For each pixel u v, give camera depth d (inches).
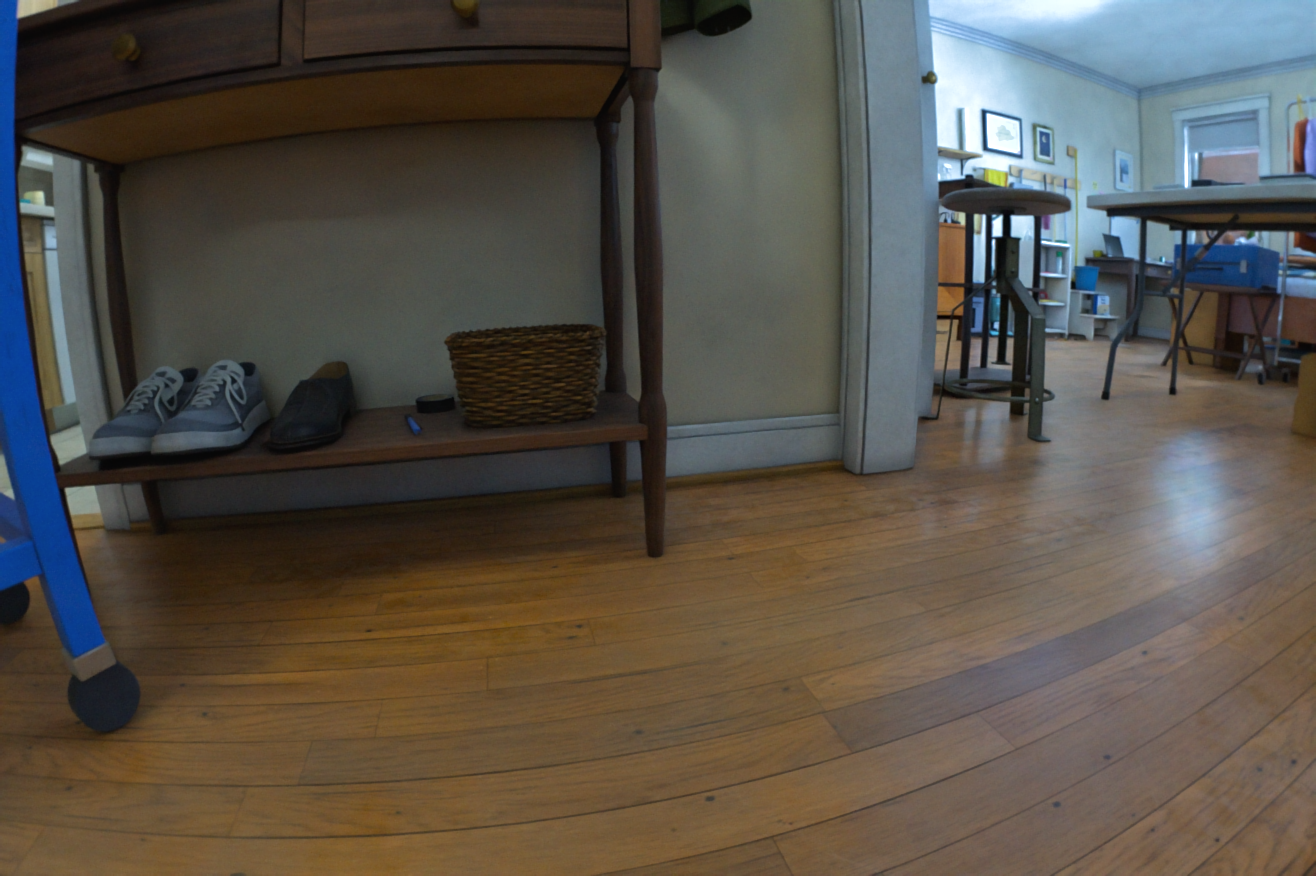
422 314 38.50
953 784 15.54
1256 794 11.76
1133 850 11.59
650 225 28.18
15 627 22.50
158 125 25.00
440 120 33.80
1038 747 16.32
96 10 18.87
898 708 19.39
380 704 20.48
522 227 38.53
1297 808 10.69
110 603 26.09
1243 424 56.49
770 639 24.49
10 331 13.48
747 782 16.75
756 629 25.32
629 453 43.28
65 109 20.27
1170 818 12.15
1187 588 23.99
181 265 33.85
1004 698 19.01
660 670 22.77
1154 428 55.99
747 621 26.01
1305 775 11.63
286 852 13.49
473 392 30.31
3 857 10.60
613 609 27.52
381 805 15.70
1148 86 165.35
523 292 39.61
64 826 12.39
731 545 33.95
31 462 14.46
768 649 23.78
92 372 33.17
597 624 26.26
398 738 18.73
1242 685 16.46
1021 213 56.84
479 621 26.55
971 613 24.93
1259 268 85.73
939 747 17.20
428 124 35.50
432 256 37.72
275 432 27.18
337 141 34.43
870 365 43.01
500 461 41.41
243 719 18.86
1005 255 55.17
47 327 69.96
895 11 36.72
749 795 16.22
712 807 15.86
